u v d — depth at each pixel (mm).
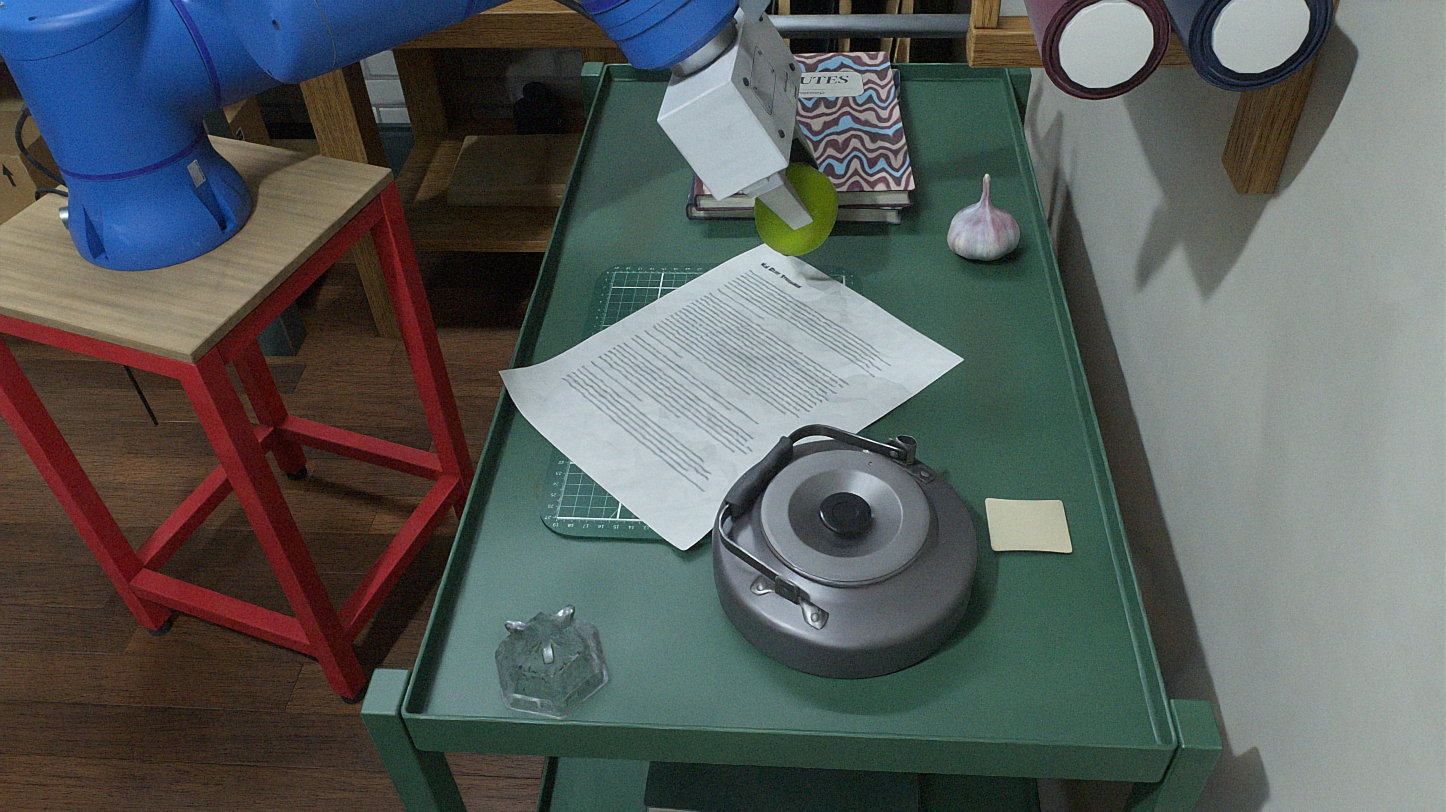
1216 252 767
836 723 621
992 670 643
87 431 2053
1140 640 648
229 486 1775
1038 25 558
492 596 694
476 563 714
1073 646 653
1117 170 1020
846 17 1196
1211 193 779
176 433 2041
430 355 1586
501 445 792
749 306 892
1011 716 621
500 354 2174
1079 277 1157
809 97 1076
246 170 1415
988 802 948
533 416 806
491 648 666
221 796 1511
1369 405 554
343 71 1834
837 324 872
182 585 1607
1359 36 571
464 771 1526
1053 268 899
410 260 1488
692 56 763
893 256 942
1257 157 657
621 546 720
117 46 1129
